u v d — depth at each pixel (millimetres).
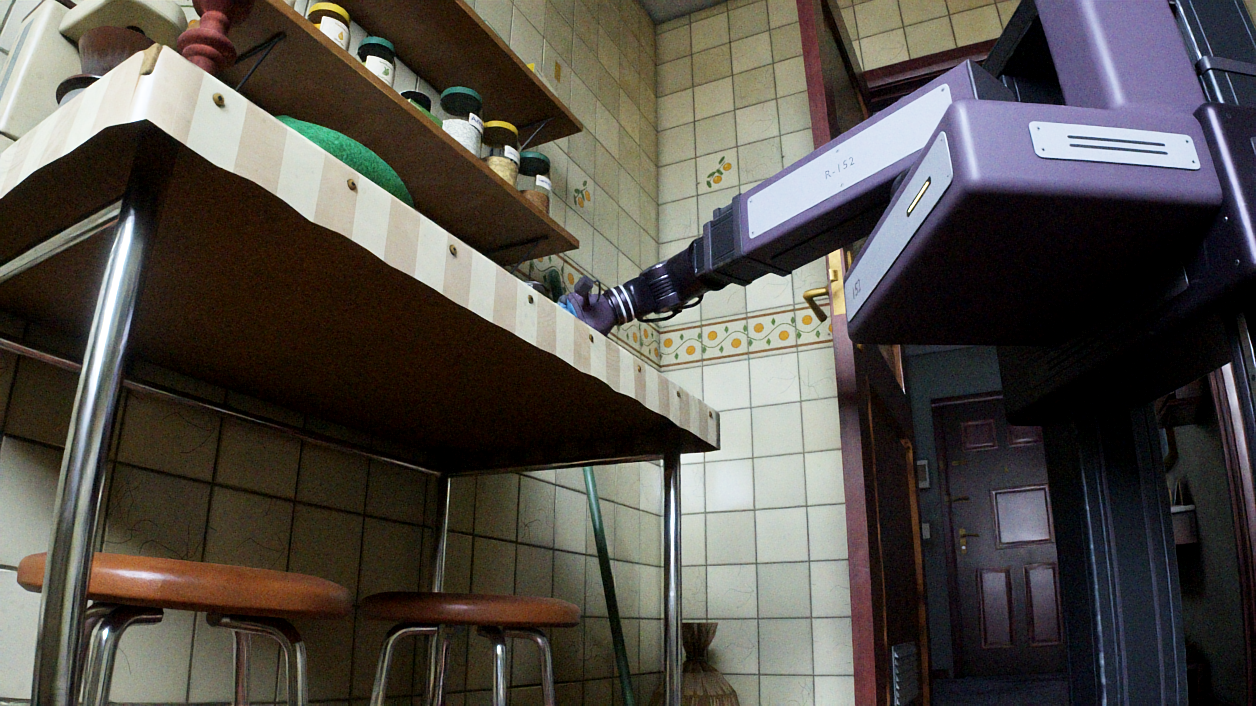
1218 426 1715
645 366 1004
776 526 2146
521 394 1073
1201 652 2619
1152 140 570
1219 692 2311
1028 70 1024
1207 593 2518
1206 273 581
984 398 5835
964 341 861
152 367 985
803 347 2268
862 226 932
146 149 485
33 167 476
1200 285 589
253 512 1094
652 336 2461
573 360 839
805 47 1588
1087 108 585
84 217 512
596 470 2017
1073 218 590
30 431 825
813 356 2244
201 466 1030
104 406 433
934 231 633
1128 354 701
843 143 896
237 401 1100
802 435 2191
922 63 2343
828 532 2071
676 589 1118
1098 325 746
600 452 1322
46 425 844
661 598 2242
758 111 2593
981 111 580
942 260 671
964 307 769
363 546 1275
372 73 1162
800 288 2328
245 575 577
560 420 1204
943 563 5632
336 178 565
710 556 2211
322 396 1105
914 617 1712
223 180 556
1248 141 556
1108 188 559
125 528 915
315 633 1155
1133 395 816
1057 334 830
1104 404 850
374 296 760
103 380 435
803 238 965
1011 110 581
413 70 1580
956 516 5692
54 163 526
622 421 1203
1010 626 5262
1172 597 784
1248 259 529
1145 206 566
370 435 1330
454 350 907
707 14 2835
